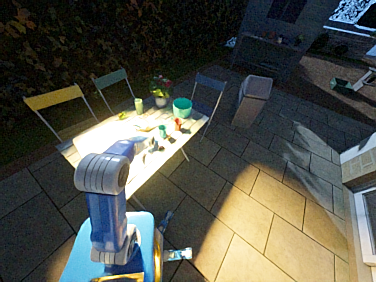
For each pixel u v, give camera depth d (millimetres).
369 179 1720
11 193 1397
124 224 419
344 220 1613
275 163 2034
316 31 3072
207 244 1312
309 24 3074
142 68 2992
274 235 1428
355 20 12537
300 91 3713
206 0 3442
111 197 332
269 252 1329
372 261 1303
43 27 1451
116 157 335
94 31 1888
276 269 1254
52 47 1721
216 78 3629
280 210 1600
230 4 4409
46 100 1236
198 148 2050
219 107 2793
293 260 1311
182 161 1875
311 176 1960
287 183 1840
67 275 489
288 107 3102
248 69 4303
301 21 3118
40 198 1398
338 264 1331
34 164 1613
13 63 1544
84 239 557
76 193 1468
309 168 2051
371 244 1390
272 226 1481
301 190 1798
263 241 1381
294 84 3962
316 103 3383
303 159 2150
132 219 620
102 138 1056
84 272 497
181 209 1484
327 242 1442
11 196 1380
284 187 1798
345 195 1825
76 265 507
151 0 2363
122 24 2223
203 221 1434
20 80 1652
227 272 1201
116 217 365
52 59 1776
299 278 1231
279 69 3560
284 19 3902
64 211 1351
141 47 2679
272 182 1825
